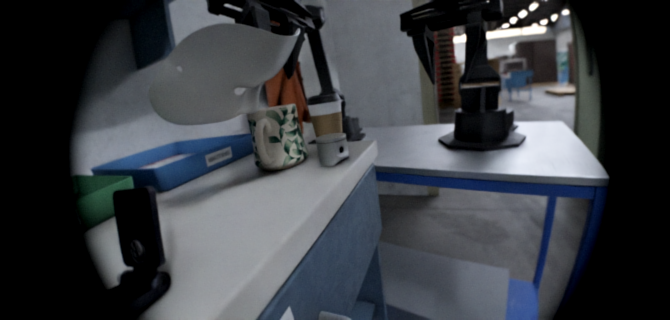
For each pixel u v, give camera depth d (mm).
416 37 352
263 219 235
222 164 469
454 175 452
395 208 2009
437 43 6925
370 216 440
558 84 10032
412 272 892
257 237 204
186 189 365
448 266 886
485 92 560
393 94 1997
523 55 10362
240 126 1046
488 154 500
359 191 387
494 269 820
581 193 335
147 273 145
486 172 417
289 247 201
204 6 870
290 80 1134
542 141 520
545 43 9842
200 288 149
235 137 596
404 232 1668
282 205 260
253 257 177
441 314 694
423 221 1759
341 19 1969
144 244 147
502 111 539
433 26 366
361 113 2144
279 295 188
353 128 875
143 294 128
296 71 1220
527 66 10430
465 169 444
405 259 968
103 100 556
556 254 1165
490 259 1267
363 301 612
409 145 668
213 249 193
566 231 1312
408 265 932
